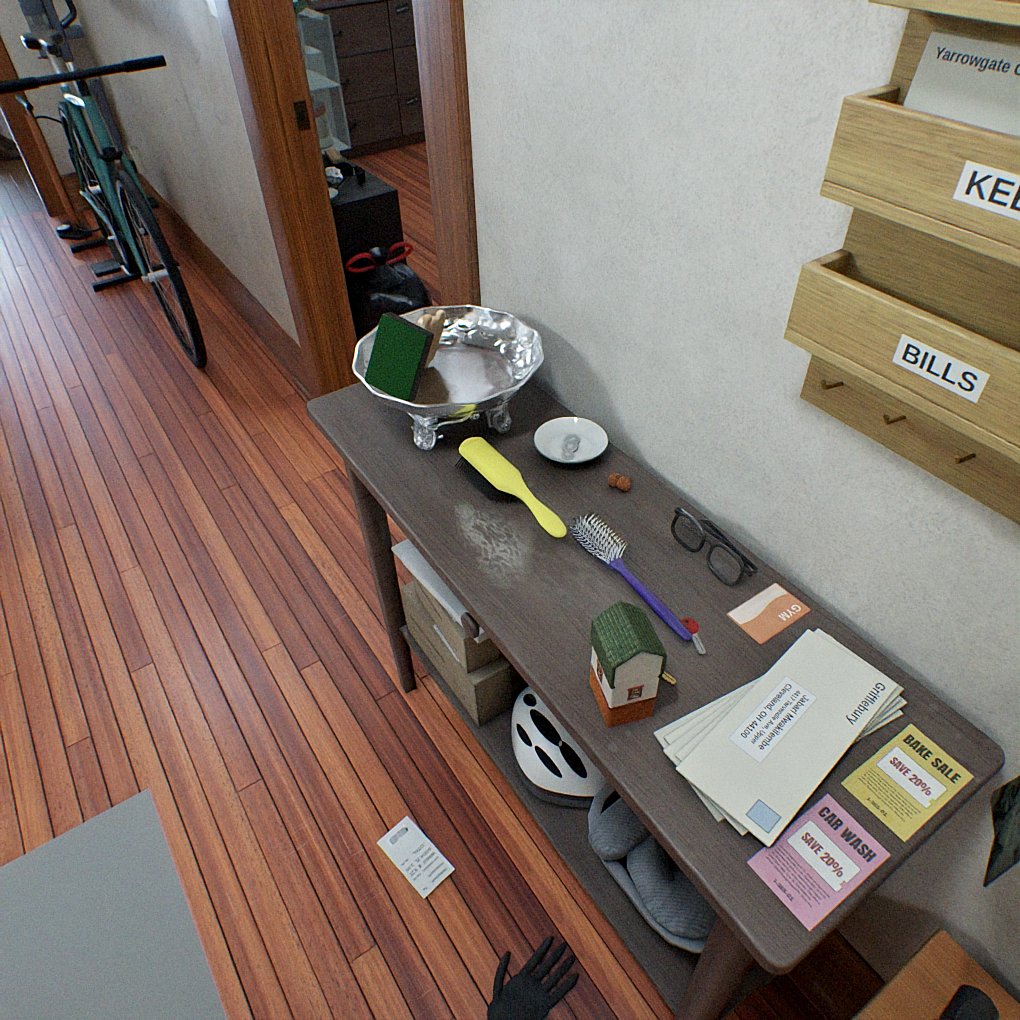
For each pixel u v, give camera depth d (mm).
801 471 846
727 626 859
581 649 840
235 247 2731
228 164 2351
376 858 1459
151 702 1731
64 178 3861
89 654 1837
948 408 596
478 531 982
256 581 2000
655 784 722
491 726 1397
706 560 922
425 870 1439
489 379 1117
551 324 1159
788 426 835
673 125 797
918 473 720
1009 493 639
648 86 804
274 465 2358
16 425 2553
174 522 2177
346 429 1153
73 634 1883
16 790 1580
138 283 3322
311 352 2361
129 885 1431
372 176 2533
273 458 2383
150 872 1448
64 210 3934
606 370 1086
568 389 1195
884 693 772
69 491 2291
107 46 3221
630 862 1057
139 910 1398
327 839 1489
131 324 3050
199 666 1803
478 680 1308
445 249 1312
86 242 3595
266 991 1296
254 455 2398
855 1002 1188
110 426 2534
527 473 1066
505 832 1491
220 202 2644
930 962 901
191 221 3227
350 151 4429
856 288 622
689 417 973
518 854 1458
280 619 1903
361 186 2467
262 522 2171
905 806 697
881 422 718
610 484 1033
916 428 689
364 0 3959
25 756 1638
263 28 1774
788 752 726
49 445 2466
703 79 742
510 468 1005
